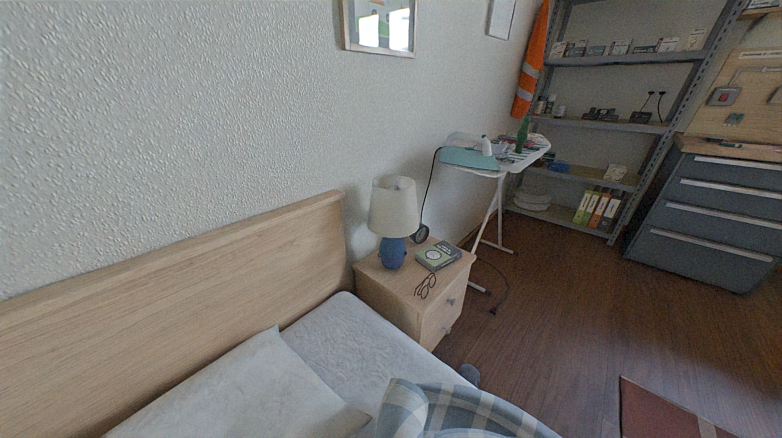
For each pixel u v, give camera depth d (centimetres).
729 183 145.8
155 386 59.0
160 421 47.9
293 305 83.2
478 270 180.2
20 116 37.1
